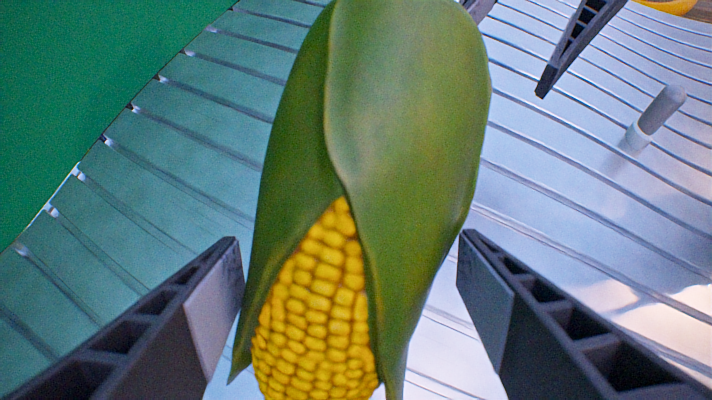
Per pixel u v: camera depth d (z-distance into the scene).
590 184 0.346
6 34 0.239
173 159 0.352
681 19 0.533
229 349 0.281
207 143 0.376
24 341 0.259
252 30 0.449
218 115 0.378
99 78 0.333
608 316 0.281
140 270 0.297
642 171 0.357
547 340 0.055
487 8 0.150
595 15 0.127
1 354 0.253
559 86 0.413
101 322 0.283
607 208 0.333
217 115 0.378
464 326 0.293
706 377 0.252
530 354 0.061
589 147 0.369
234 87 0.398
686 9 1.231
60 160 0.325
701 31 0.515
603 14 0.128
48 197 0.326
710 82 0.447
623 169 0.357
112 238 0.310
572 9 0.513
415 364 0.268
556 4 0.515
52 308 0.273
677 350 0.263
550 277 0.300
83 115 0.333
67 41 0.279
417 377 0.274
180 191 0.335
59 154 0.321
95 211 0.323
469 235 0.103
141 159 0.363
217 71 0.412
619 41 0.481
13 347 0.256
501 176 0.347
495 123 0.381
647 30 0.513
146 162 0.361
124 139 0.365
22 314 0.269
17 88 0.258
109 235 0.311
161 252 0.306
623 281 0.308
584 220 0.326
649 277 0.297
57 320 0.269
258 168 0.362
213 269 0.086
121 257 0.301
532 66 0.427
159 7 0.363
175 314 0.065
